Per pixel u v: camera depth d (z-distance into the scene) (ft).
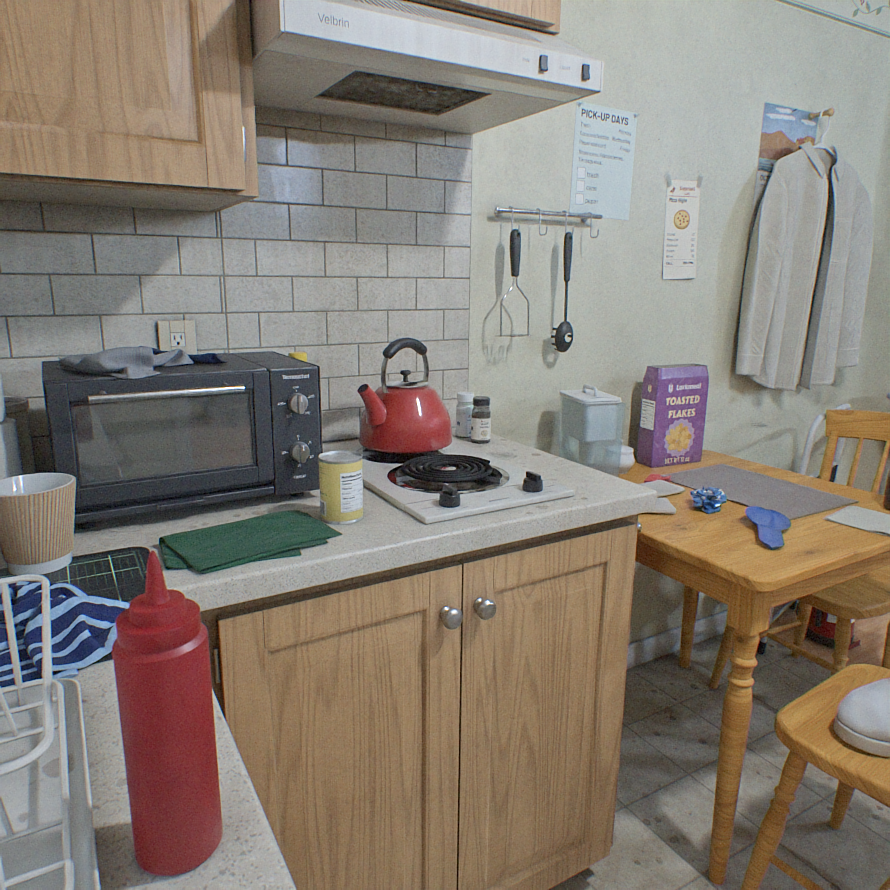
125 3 3.092
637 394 6.759
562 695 4.068
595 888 4.771
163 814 1.368
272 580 2.917
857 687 4.632
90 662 2.169
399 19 3.364
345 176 4.842
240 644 2.958
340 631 3.208
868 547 4.592
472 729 3.750
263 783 3.155
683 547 4.558
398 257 5.171
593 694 4.242
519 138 5.500
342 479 3.386
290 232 4.731
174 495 3.473
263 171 4.557
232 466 3.560
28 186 3.278
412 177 5.102
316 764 3.286
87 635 2.217
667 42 6.061
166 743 1.336
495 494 3.820
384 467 4.350
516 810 4.068
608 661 4.210
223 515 3.560
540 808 4.173
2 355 4.028
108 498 3.275
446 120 4.821
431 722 3.592
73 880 1.297
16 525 2.712
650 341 6.701
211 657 2.969
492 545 3.490
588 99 5.760
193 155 3.354
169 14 3.192
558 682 4.027
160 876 1.411
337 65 3.602
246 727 3.053
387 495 3.813
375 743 3.439
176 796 1.368
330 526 3.415
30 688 1.962
